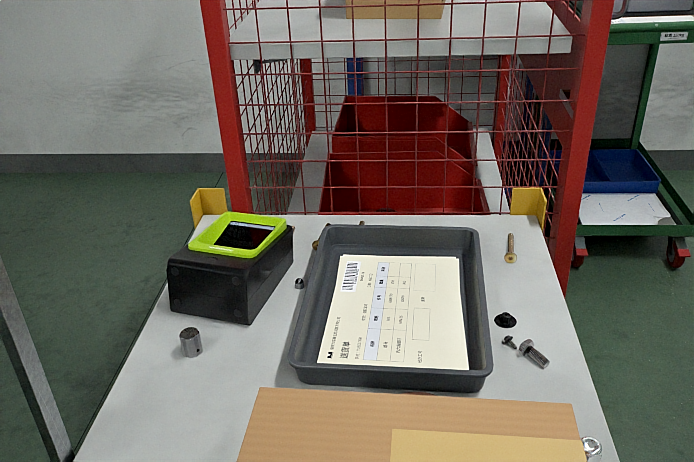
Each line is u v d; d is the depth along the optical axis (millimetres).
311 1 1249
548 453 422
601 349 2032
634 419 1794
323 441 438
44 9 2866
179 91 3012
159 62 2948
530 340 684
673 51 2754
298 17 1147
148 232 2748
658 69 2797
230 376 682
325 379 653
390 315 746
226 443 607
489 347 651
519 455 422
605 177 2624
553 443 429
